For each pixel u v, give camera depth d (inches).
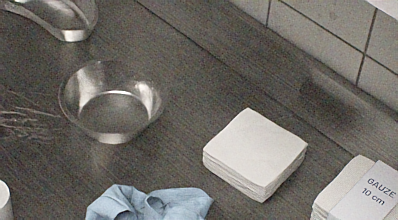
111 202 37.18
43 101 45.59
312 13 41.60
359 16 39.36
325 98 43.13
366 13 38.94
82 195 41.38
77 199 41.20
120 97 46.00
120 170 42.55
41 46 48.55
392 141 41.06
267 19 44.51
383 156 42.10
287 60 43.83
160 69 47.66
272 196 41.83
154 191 40.67
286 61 43.93
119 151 43.41
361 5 38.91
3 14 50.32
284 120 45.37
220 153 41.82
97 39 49.16
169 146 43.78
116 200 37.34
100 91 46.03
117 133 41.82
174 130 44.55
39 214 40.50
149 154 43.35
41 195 41.28
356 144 43.17
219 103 46.04
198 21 47.90
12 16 50.23
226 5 45.59
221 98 46.30
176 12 49.05
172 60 48.21
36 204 40.90
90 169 42.52
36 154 43.04
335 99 42.59
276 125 43.31
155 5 50.30
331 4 40.31
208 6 46.48
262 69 45.78
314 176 42.81
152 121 42.47
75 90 44.78
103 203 37.37
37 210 40.66
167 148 43.68
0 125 44.28
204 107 45.79
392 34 38.41
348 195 37.48
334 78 42.07
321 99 43.40
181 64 48.01
